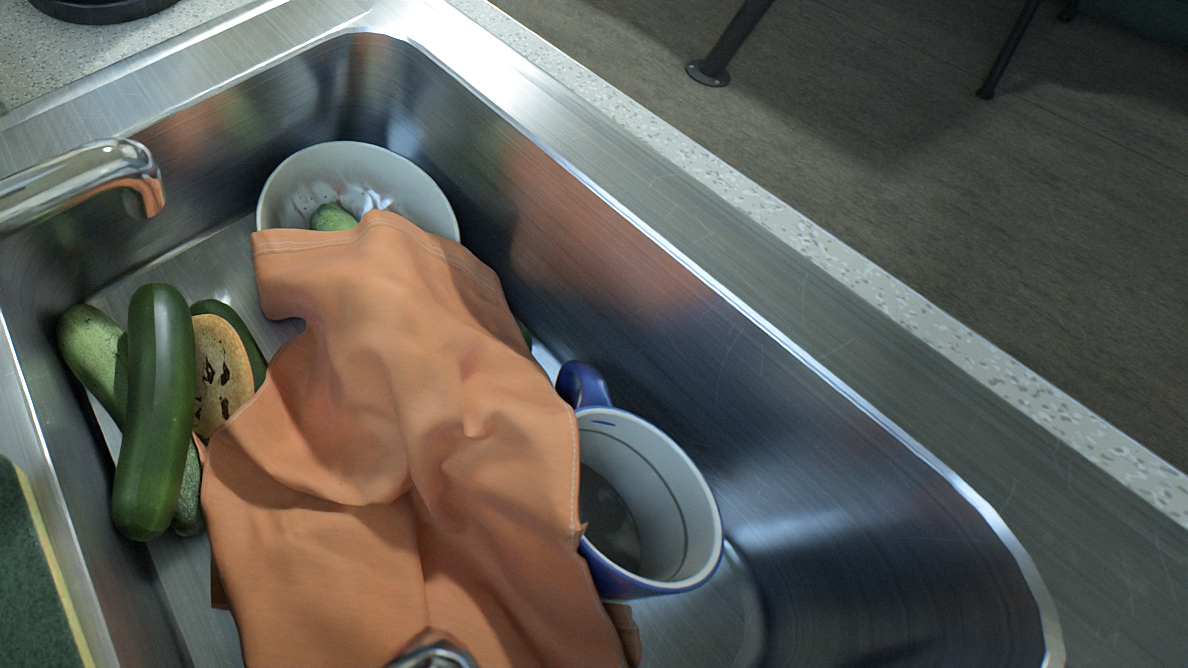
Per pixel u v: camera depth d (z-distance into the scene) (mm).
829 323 317
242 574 354
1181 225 1186
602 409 356
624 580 307
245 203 568
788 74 1518
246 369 414
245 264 536
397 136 542
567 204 405
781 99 1470
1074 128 1347
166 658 337
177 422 388
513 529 358
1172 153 1287
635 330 391
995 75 1391
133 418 392
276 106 512
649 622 360
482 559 382
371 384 380
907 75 1483
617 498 396
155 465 370
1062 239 1189
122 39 519
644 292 376
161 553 403
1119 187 1248
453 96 464
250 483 392
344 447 394
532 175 422
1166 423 981
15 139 451
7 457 283
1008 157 1315
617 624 347
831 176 1323
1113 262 1152
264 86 490
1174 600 238
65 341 466
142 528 356
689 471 335
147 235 522
